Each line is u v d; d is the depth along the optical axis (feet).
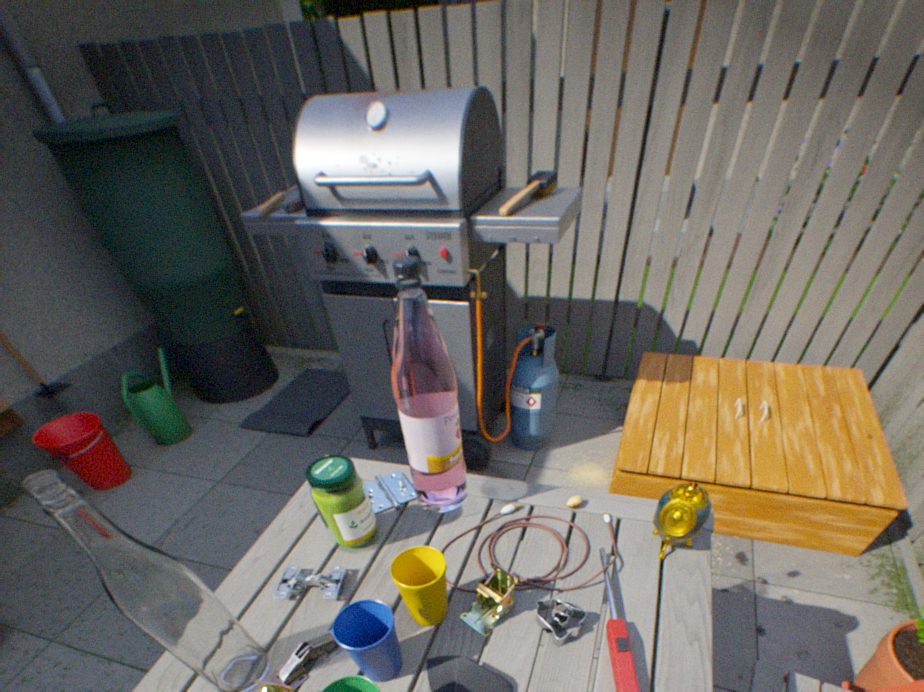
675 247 6.129
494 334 6.008
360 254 4.738
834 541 5.138
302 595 2.099
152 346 8.341
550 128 5.600
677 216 5.877
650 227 6.046
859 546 5.090
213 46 5.976
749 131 5.123
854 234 5.508
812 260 5.809
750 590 5.006
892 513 4.675
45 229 6.556
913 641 3.718
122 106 6.842
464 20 5.132
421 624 1.922
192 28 7.784
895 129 4.801
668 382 6.313
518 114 5.593
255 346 8.145
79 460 6.372
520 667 1.789
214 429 7.783
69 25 6.307
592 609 1.941
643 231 6.101
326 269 4.972
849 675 4.323
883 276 5.718
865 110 4.766
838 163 5.107
